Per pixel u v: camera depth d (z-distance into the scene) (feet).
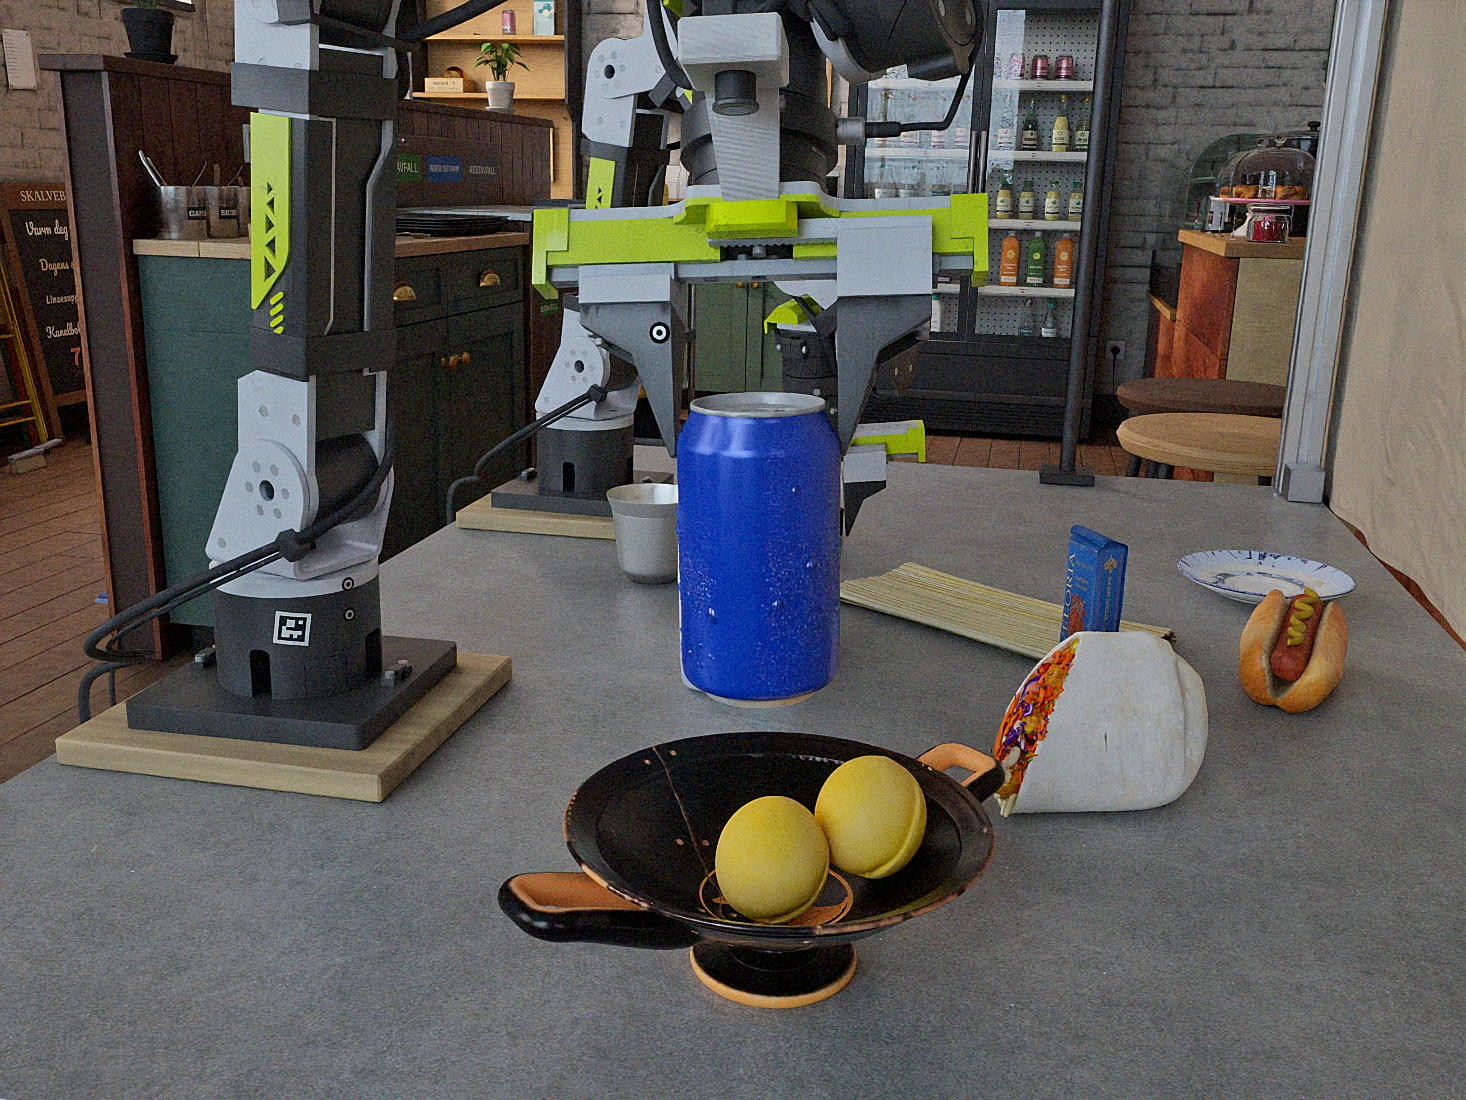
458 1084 1.602
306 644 2.470
